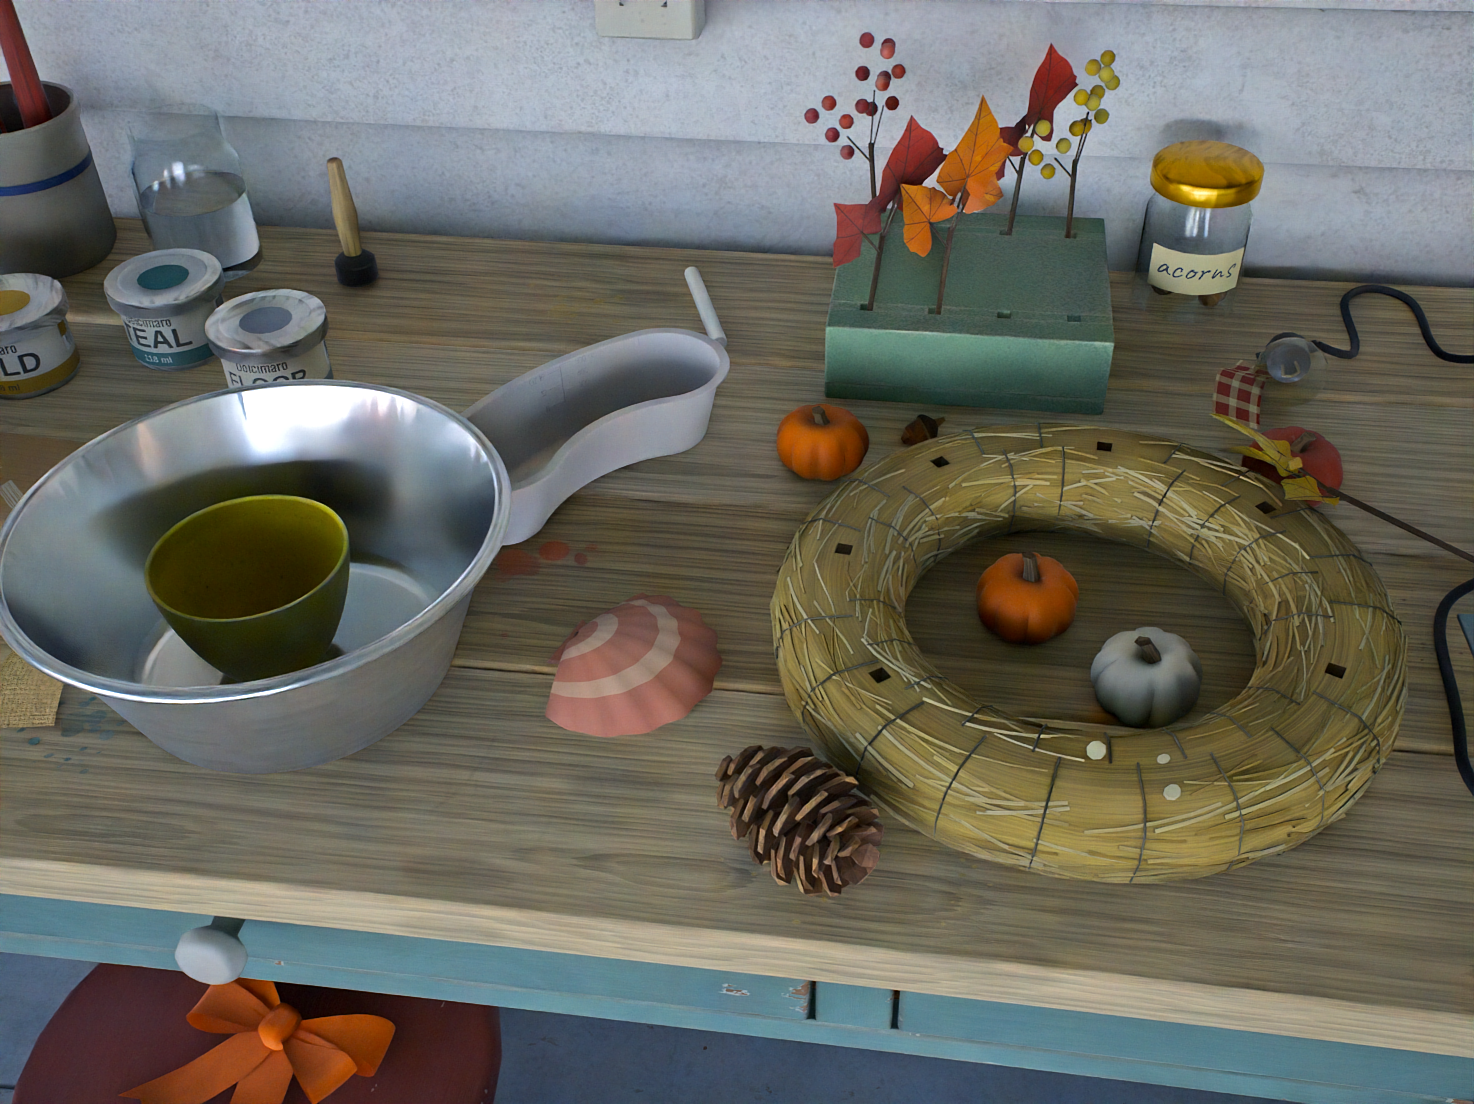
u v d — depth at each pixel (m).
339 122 1.174
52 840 0.721
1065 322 0.956
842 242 0.903
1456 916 0.673
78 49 1.159
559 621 0.832
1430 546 0.866
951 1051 0.792
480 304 1.094
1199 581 0.847
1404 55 1.026
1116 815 0.660
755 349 1.041
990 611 0.797
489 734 0.768
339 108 1.152
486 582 0.858
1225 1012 0.654
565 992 0.806
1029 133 1.087
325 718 0.708
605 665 0.779
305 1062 0.945
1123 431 0.874
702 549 0.877
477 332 1.065
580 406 0.952
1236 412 0.967
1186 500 0.828
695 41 1.088
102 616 0.789
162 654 0.817
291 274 1.132
